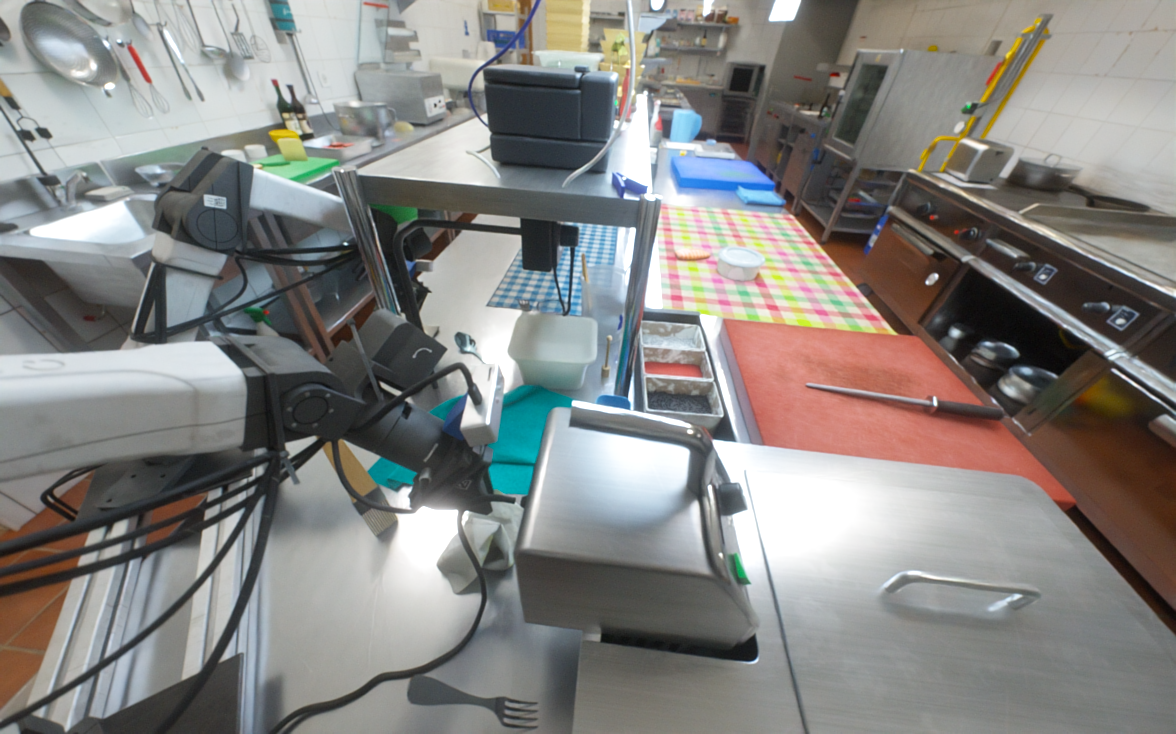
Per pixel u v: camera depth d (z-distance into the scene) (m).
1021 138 2.786
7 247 1.145
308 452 0.330
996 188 2.229
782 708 0.295
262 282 2.222
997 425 0.774
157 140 1.656
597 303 0.896
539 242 0.630
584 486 0.282
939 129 3.178
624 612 0.290
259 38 2.048
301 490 0.630
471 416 0.334
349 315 2.140
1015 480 0.473
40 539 0.183
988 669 0.317
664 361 0.875
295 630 0.485
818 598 0.352
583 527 0.258
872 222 3.949
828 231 3.779
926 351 0.961
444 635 0.490
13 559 1.283
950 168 2.393
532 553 0.244
